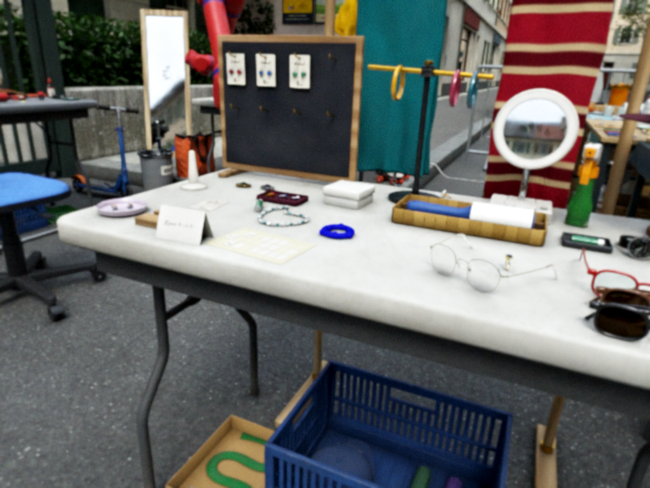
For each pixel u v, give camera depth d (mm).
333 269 669
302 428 1165
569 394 577
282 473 998
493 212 808
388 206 992
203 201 973
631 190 2734
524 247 783
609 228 900
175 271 797
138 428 1020
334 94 1059
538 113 917
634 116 870
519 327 537
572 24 955
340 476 926
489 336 554
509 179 1103
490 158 1093
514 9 987
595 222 935
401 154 1191
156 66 3927
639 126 2586
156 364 1043
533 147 931
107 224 818
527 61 1007
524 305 584
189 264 722
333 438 1319
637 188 2088
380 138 1197
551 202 980
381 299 599
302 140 1127
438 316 573
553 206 1070
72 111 2872
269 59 1088
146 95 3946
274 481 1023
